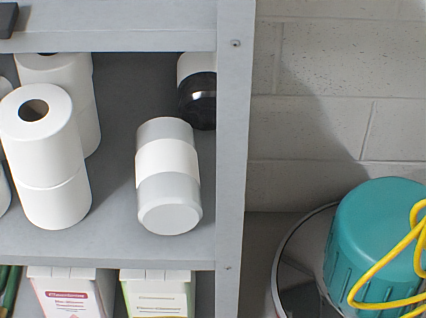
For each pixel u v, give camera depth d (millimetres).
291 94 1419
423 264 1280
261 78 1386
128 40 701
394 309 1374
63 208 1009
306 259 1530
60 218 1024
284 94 1419
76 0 719
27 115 951
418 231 875
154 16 702
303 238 1575
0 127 904
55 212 1010
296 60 1348
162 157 1016
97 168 1118
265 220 1711
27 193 982
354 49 1323
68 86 1004
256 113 1463
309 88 1405
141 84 1234
